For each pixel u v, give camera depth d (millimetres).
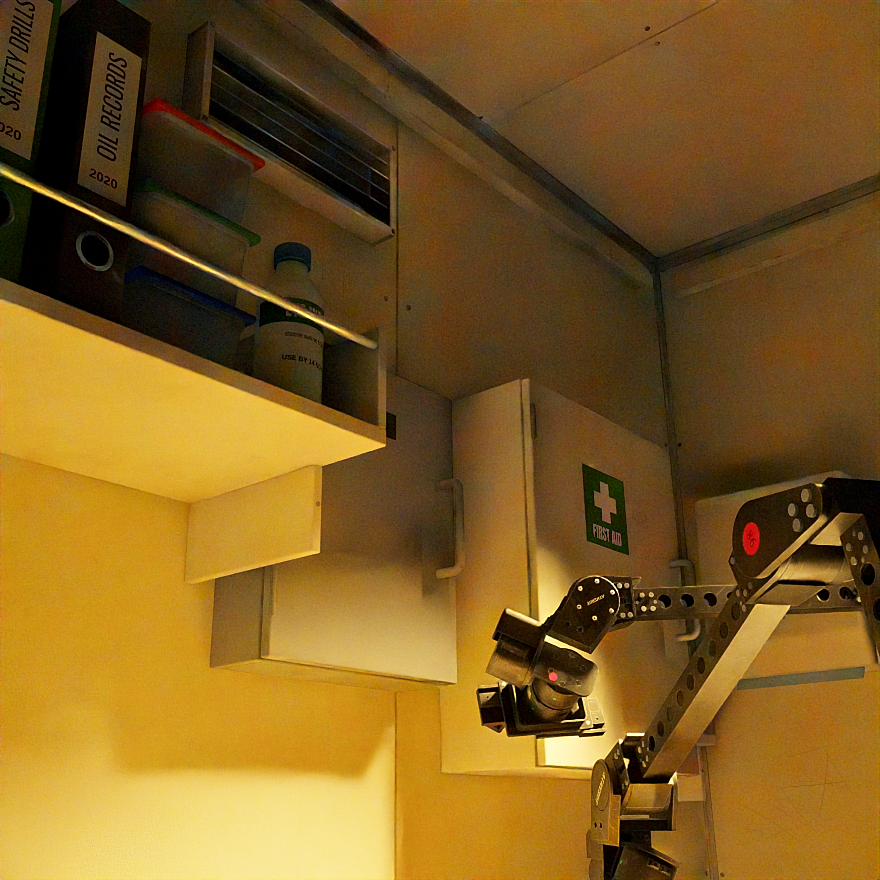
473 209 1870
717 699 960
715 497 2028
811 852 1862
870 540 719
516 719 1217
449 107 1883
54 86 911
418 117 1748
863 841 1811
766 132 1970
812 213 2192
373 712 1377
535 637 1169
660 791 1056
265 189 1457
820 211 2183
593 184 2122
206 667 1188
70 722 1045
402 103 1718
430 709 1464
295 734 1266
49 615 1055
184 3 1420
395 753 1393
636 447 1747
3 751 986
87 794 1041
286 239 1466
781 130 1965
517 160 2032
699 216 2238
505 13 1673
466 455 1571
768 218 2240
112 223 853
